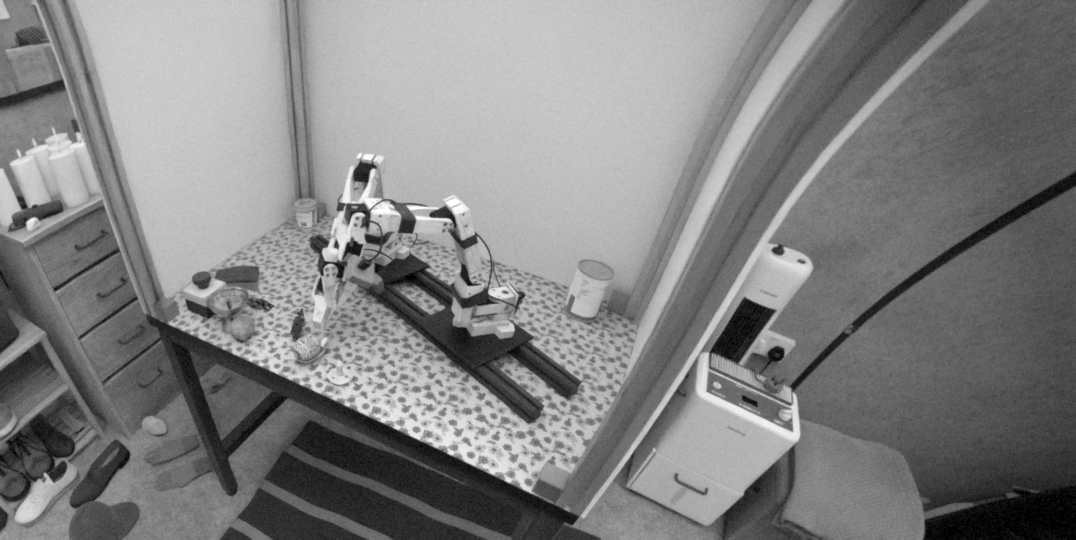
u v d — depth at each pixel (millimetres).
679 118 639
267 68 907
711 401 1088
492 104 807
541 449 698
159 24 661
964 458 1193
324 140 1077
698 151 629
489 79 774
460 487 1514
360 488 1533
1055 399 1048
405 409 760
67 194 1101
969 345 1042
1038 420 1082
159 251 924
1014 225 910
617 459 516
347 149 1062
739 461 1133
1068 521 938
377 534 1423
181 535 1444
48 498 1495
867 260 1034
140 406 1680
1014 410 1086
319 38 884
